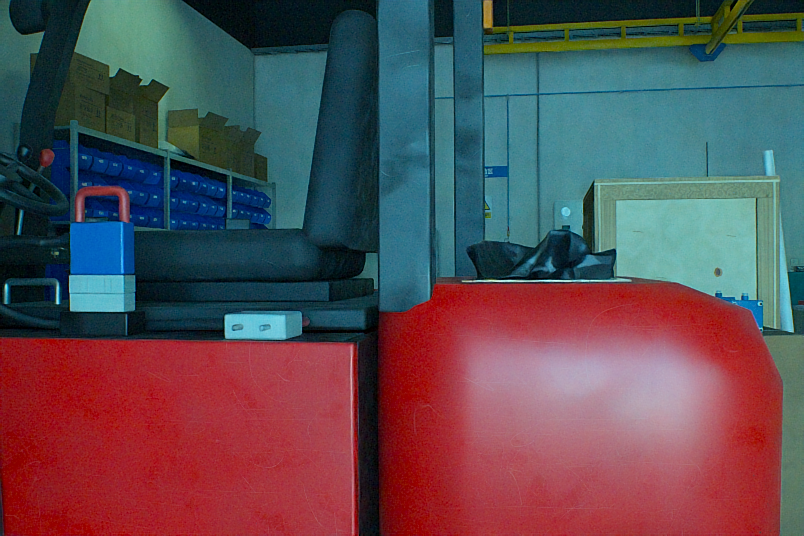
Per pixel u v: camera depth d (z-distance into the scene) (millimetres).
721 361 1047
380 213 1161
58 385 1199
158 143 7408
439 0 10352
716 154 9755
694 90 9797
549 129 10112
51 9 2356
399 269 1156
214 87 9507
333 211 1478
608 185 3602
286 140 10726
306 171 10678
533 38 10051
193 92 8933
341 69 1473
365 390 1185
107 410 1184
